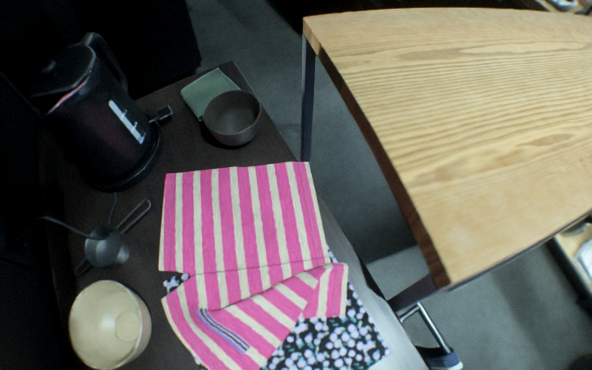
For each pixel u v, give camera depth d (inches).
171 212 18.58
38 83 12.72
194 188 19.37
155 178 19.94
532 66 17.78
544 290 46.97
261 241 17.79
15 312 10.75
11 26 34.08
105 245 17.54
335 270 16.62
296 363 14.78
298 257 17.37
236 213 18.61
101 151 16.37
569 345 41.57
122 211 18.75
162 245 17.56
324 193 56.56
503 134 14.03
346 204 55.56
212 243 17.67
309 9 85.70
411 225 12.54
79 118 14.02
